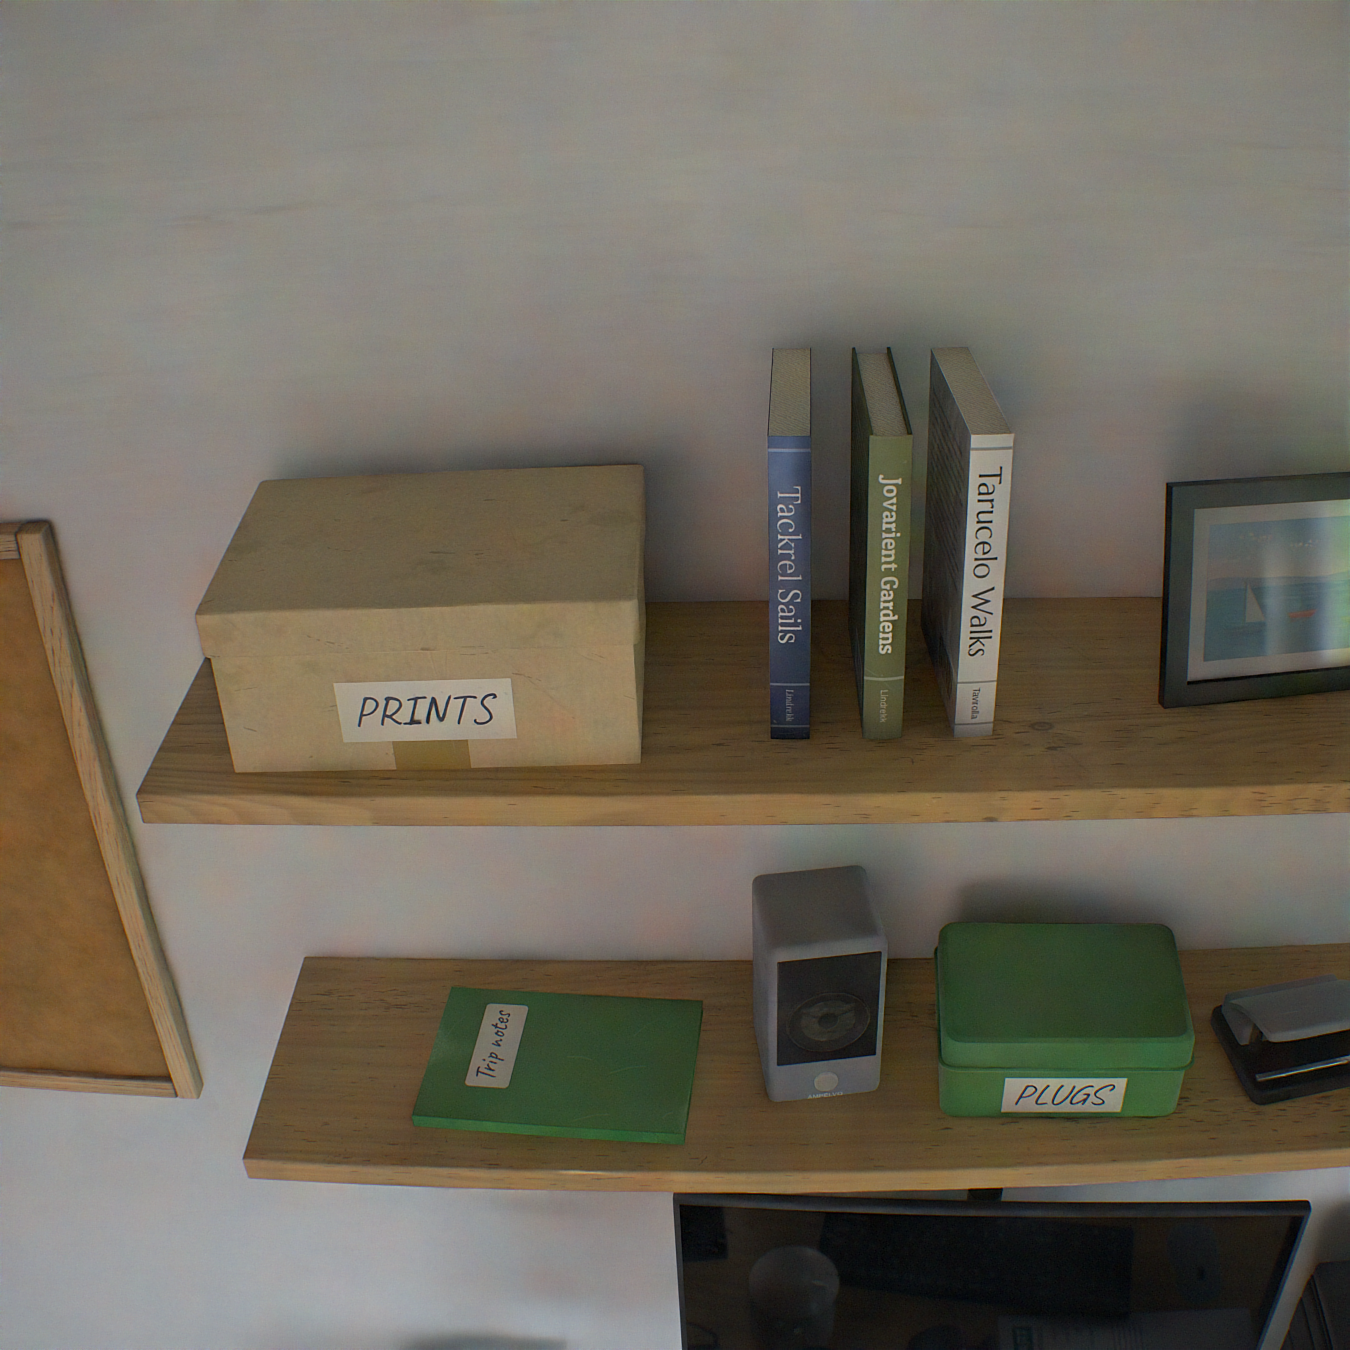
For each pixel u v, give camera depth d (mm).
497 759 1040
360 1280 1670
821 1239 1349
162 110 1030
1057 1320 1384
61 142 1042
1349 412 1111
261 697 1016
